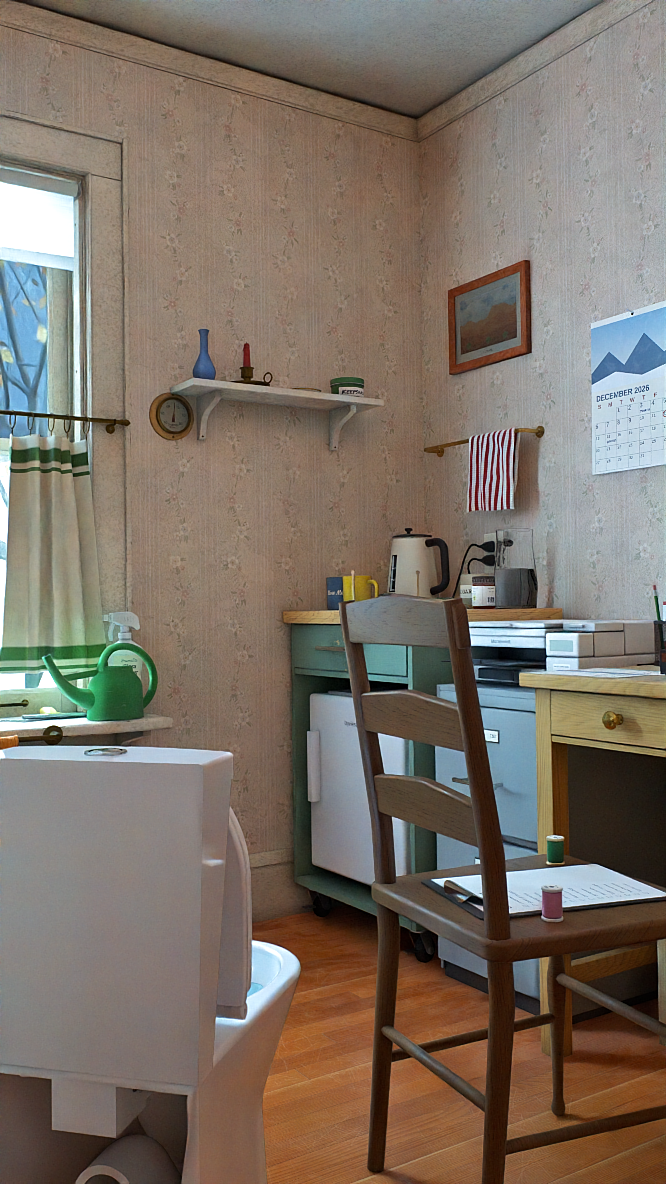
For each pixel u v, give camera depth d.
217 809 1.291
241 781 3.041
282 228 3.157
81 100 2.829
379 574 3.319
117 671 2.628
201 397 2.961
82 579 2.770
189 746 2.955
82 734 2.544
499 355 3.090
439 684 2.591
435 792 1.522
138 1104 1.326
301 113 3.202
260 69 3.103
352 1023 2.291
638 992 2.373
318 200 3.228
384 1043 1.695
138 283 2.905
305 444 3.183
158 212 2.942
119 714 2.609
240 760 3.040
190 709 2.960
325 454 3.221
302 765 3.082
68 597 2.704
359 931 2.935
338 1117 1.871
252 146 3.108
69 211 2.817
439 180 3.353
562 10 2.814
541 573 2.975
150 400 2.916
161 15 2.813
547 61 2.946
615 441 2.735
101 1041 1.274
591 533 2.819
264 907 3.049
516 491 3.060
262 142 3.127
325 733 2.964
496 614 2.742
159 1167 1.383
